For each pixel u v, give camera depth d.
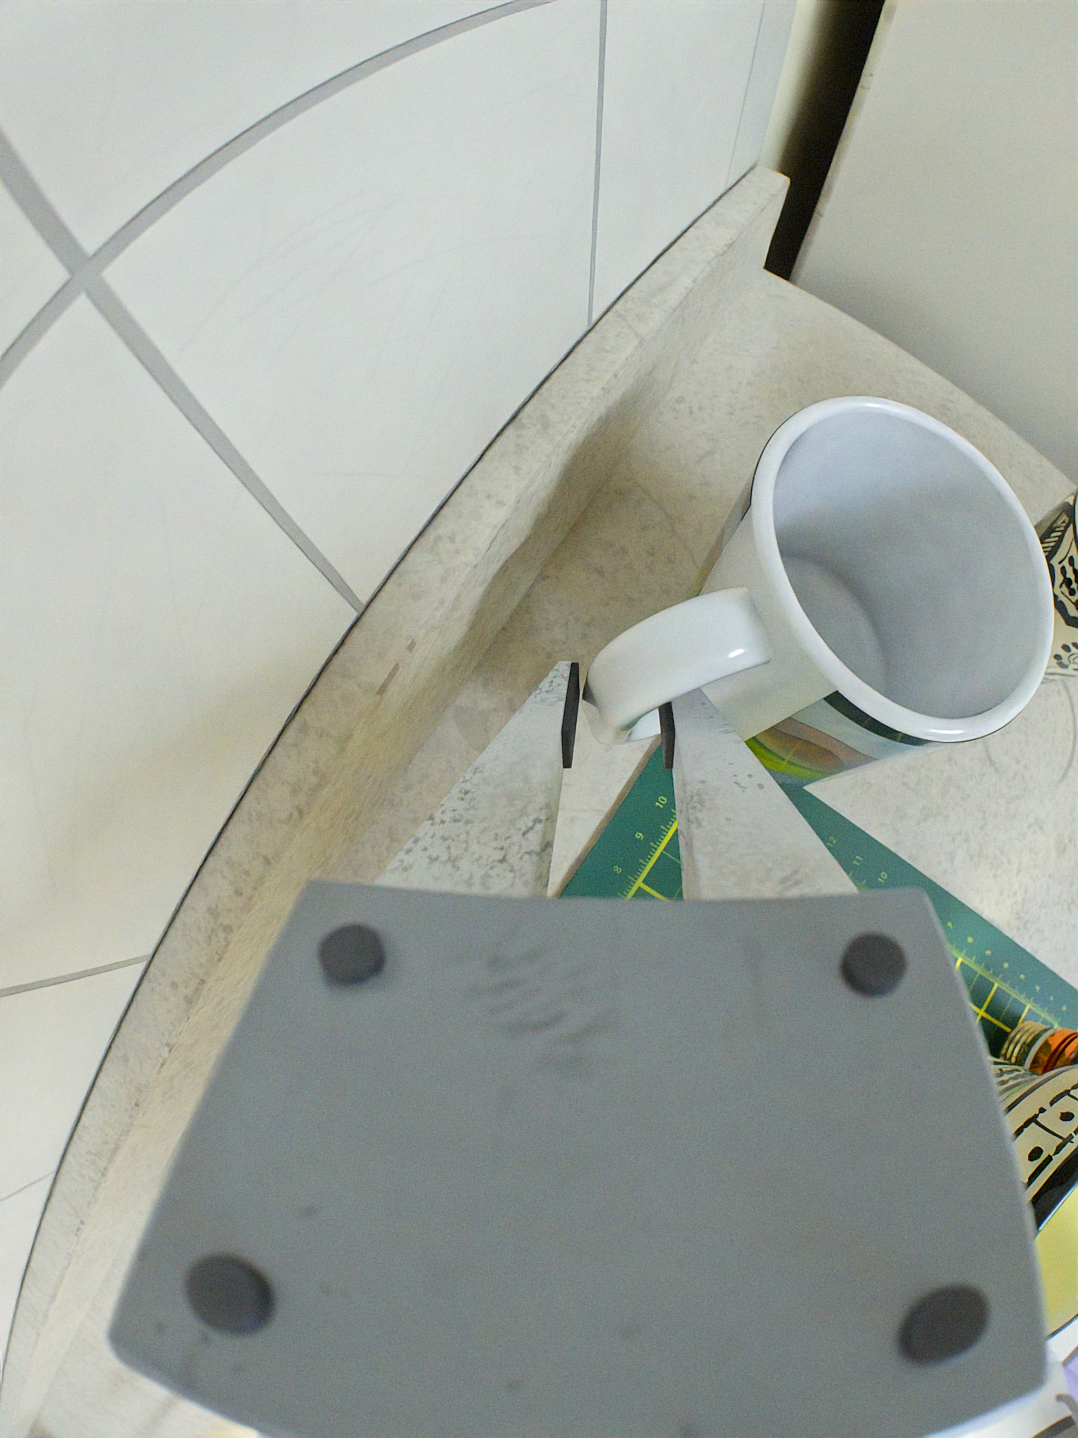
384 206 0.070
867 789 0.193
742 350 0.234
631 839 0.190
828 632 0.196
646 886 0.187
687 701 0.133
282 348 0.073
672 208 0.154
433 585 0.148
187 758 0.108
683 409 0.226
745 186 0.185
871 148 0.168
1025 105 0.097
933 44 0.100
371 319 0.086
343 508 0.113
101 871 0.095
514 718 0.131
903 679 0.174
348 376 0.090
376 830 0.195
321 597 0.124
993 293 0.191
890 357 0.234
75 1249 0.104
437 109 0.062
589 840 0.193
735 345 0.234
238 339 0.065
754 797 0.101
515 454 0.156
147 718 0.090
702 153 0.143
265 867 0.135
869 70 0.131
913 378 0.231
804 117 0.207
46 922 0.083
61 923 0.087
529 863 0.091
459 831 0.099
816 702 0.113
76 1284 0.112
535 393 0.161
